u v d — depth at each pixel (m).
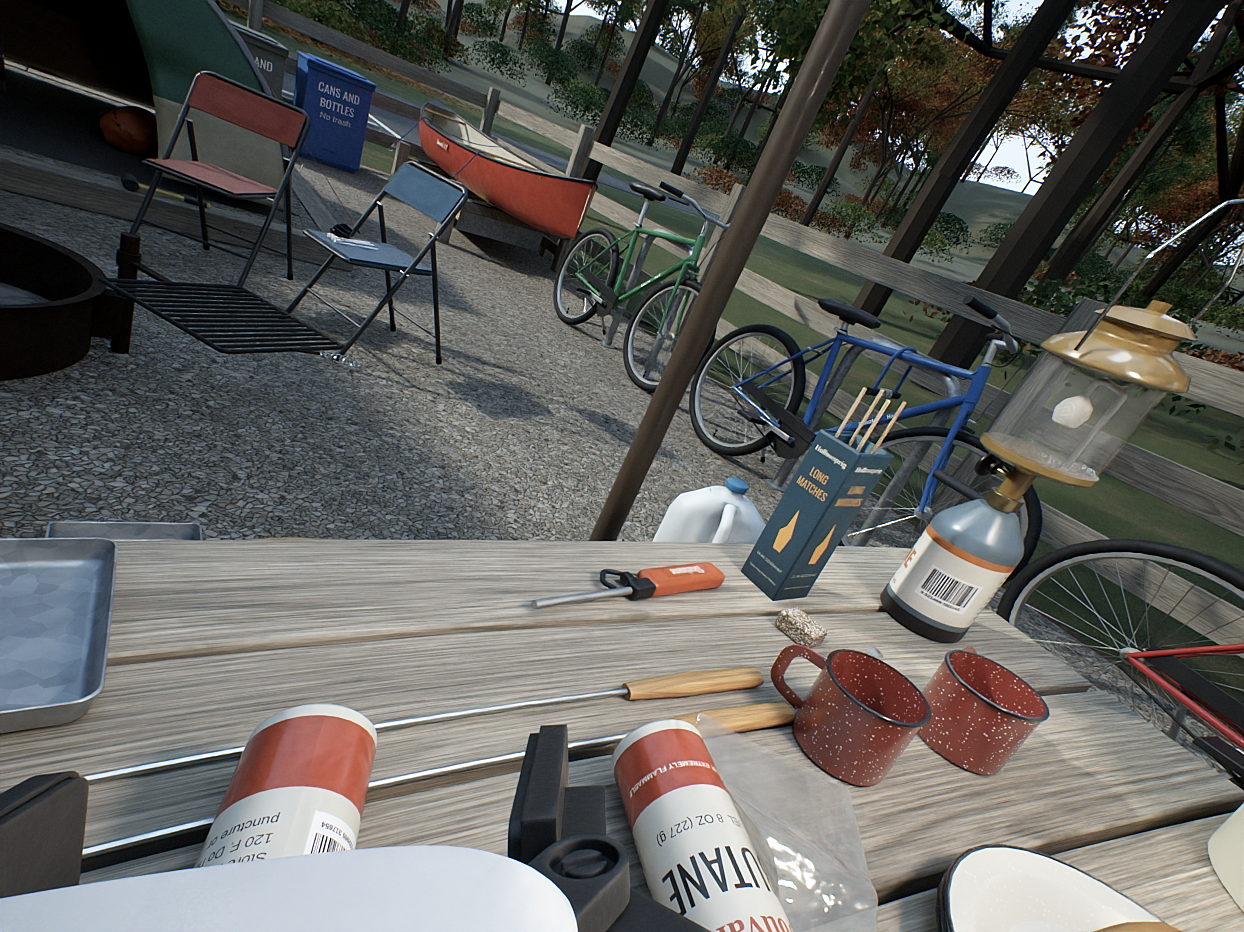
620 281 4.408
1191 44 5.960
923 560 0.919
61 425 2.028
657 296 4.074
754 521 1.347
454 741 0.547
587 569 0.809
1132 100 6.067
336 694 0.552
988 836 0.656
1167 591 2.753
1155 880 0.689
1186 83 13.481
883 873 0.579
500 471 2.571
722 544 0.975
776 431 3.123
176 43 3.816
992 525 0.881
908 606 0.930
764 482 3.342
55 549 0.582
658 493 2.843
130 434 2.081
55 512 1.727
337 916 0.074
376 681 0.573
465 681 0.601
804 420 3.107
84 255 3.130
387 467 2.344
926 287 3.595
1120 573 2.860
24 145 3.738
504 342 3.984
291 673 0.557
